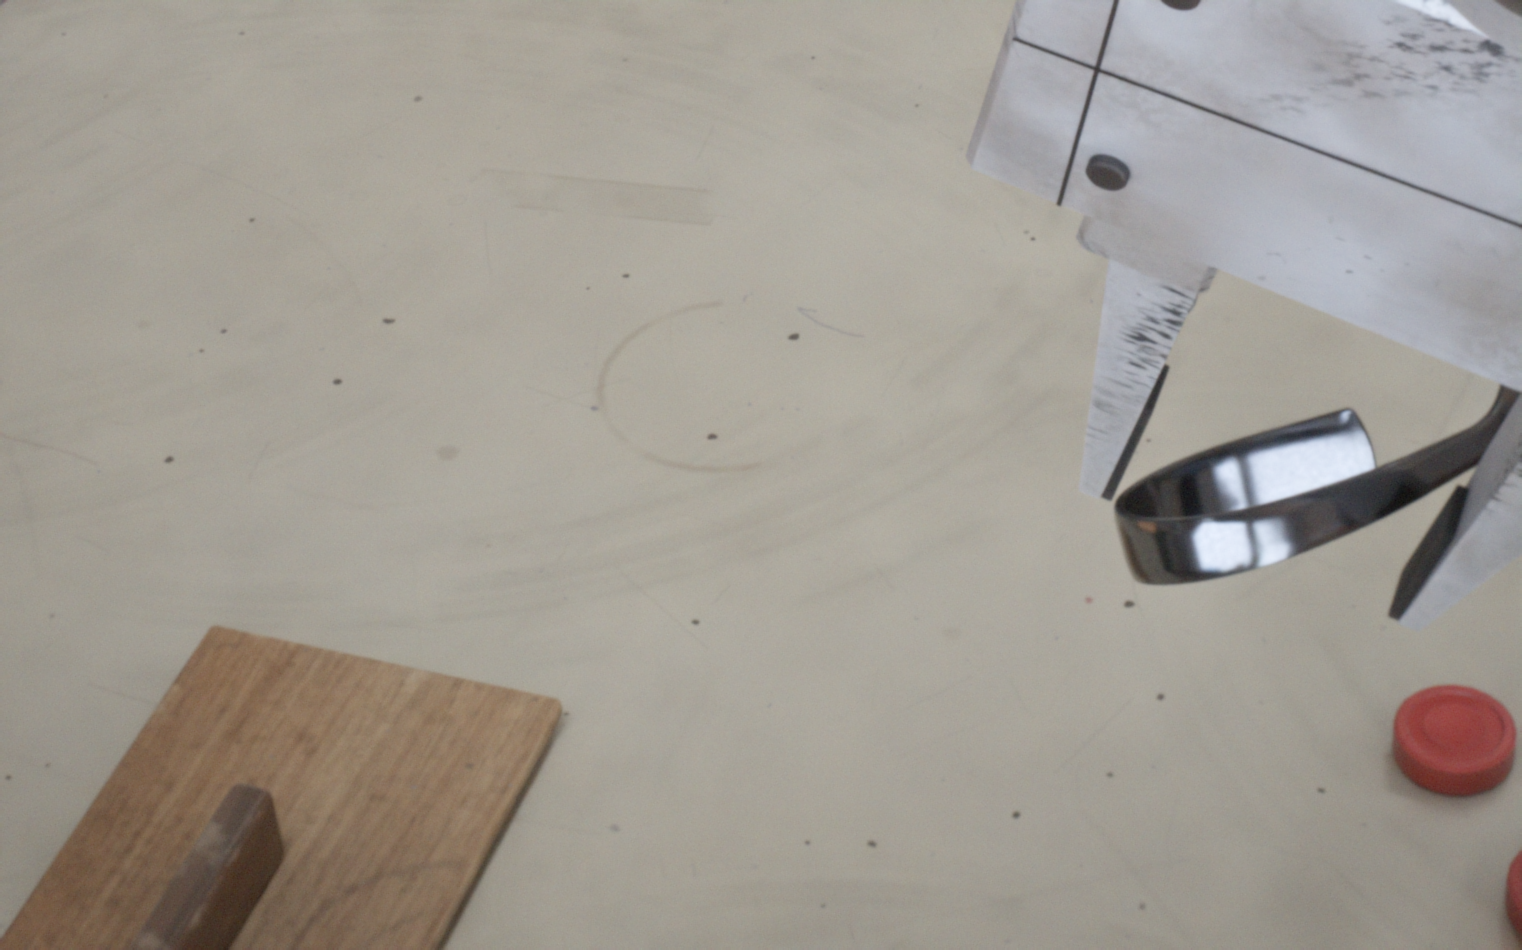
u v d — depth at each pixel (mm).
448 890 813
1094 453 538
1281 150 430
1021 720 860
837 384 980
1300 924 796
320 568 930
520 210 1066
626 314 1016
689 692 878
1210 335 986
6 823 857
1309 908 800
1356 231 437
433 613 911
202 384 1003
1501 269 431
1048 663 877
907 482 941
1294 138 427
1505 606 881
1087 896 809
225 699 875
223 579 929
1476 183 419
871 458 951
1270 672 867
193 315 1032
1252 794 832
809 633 893
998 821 831
